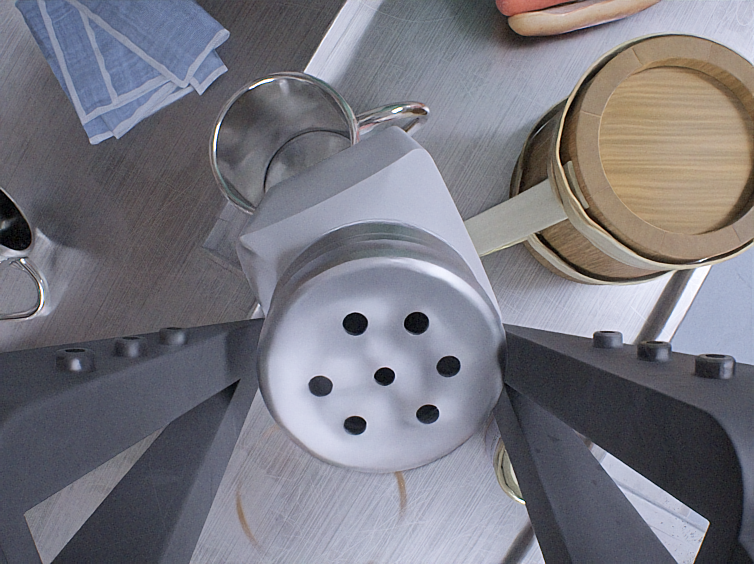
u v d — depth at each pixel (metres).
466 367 0.087
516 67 0.340
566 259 0.291
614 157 0.222
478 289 0.084
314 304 0.082
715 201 0.218
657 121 0.221
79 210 0.360
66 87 0.359
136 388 0.064
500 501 0.333
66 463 0.051
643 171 0.221
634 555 0.073
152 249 0.355
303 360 0.085
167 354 0.072
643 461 0.056
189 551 0.081
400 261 0.081
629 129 0.222
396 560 0.337
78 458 0.053
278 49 0.352
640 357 0.069
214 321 0.351
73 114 0.363
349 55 0.348
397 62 0.346
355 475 0.341
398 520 0.338
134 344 0.069
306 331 0.083
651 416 0.054
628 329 0.330
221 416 0.094
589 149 0.215
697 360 0.059
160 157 0.357
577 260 0.281
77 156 0.362
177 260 0.354
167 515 0.078
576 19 0.309
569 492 0.082
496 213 0.286
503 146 0.339
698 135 0.219
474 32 0.342
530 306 0.335
